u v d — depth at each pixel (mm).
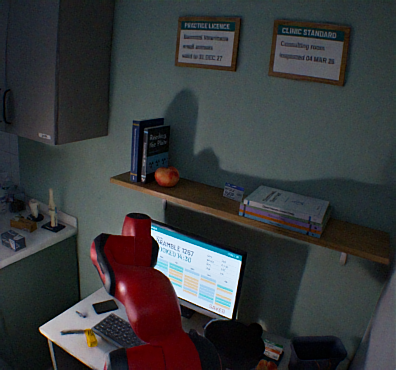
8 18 1418
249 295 1491
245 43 1248
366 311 1239
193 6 1312
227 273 1308
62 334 1323
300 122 1219
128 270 740
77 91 1446
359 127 1119
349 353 1309
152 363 560
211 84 1356
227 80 1319
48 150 1949
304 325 1388
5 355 1717
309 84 1171
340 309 1293
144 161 1371
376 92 1063
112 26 1520
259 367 1181
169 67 1431
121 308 1544
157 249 941
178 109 1456
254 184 1363
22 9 1351
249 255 1446
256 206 1141
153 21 1417
